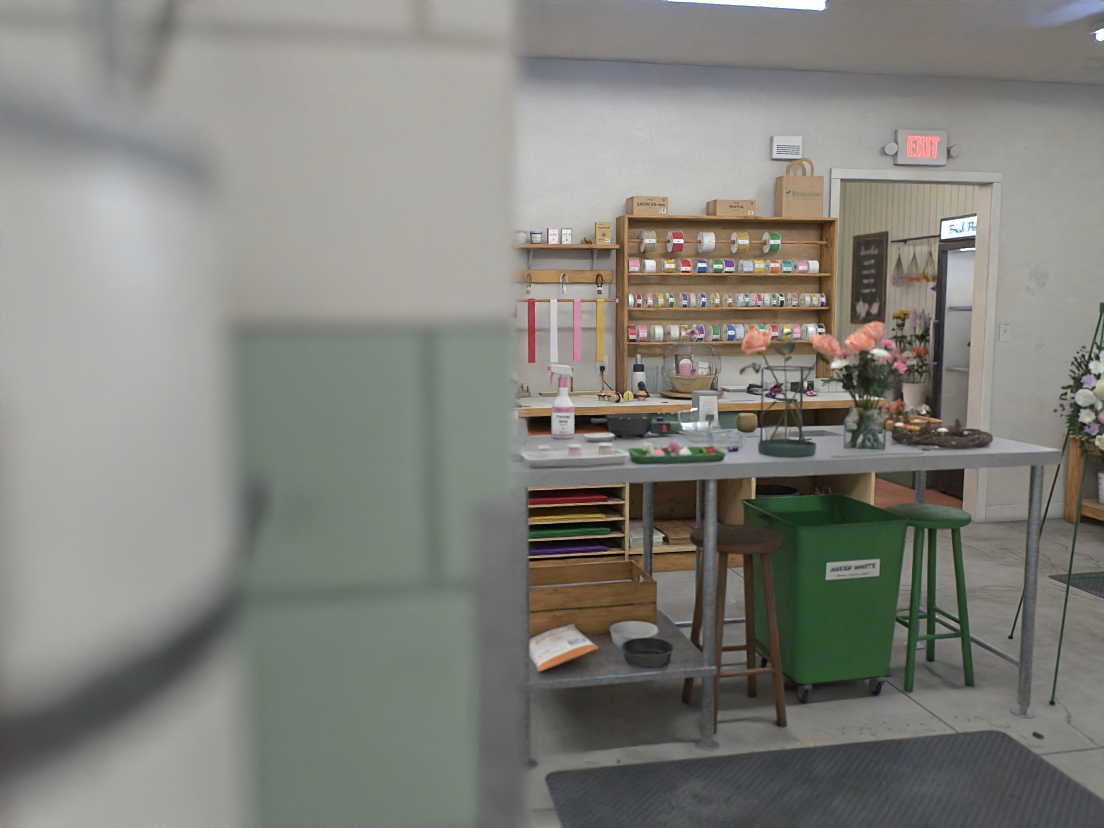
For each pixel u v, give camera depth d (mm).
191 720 412
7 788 314
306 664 787
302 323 756
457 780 825
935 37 4715
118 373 356
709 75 5265
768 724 3086
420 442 784
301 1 727
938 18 4404
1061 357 5922
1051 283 5846
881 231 8777
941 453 2966
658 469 2751
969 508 5987
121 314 357
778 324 5503
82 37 700
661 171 5275
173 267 395
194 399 416
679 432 3490
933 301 8001
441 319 777
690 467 2770
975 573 4814
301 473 767
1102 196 5846
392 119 750
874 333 2977
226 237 735
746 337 2887
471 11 751
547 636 2995
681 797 2611
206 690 429
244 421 754
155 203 378
